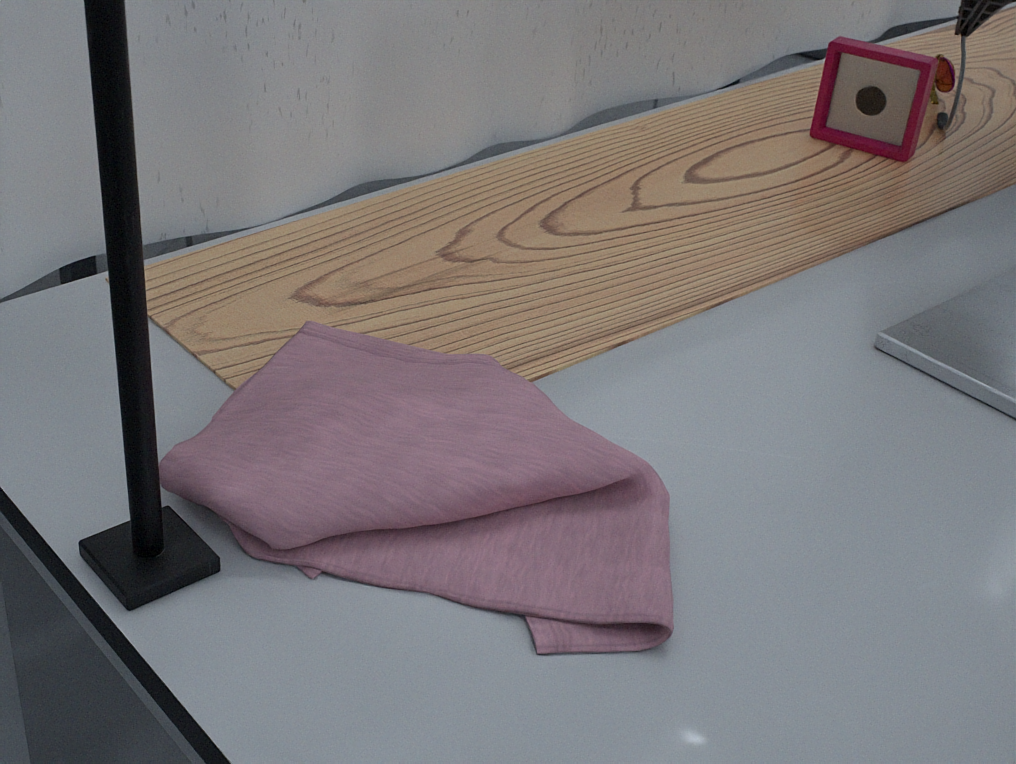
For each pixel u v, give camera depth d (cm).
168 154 109.8
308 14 109.5
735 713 70.5
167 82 106.7
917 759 68.1
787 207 119.7
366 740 68.6
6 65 97.3
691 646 74.5
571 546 80.2
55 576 81.7
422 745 68.4
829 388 96.2
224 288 106.2
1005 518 84.2
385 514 79.5
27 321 102.2
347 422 85.1
